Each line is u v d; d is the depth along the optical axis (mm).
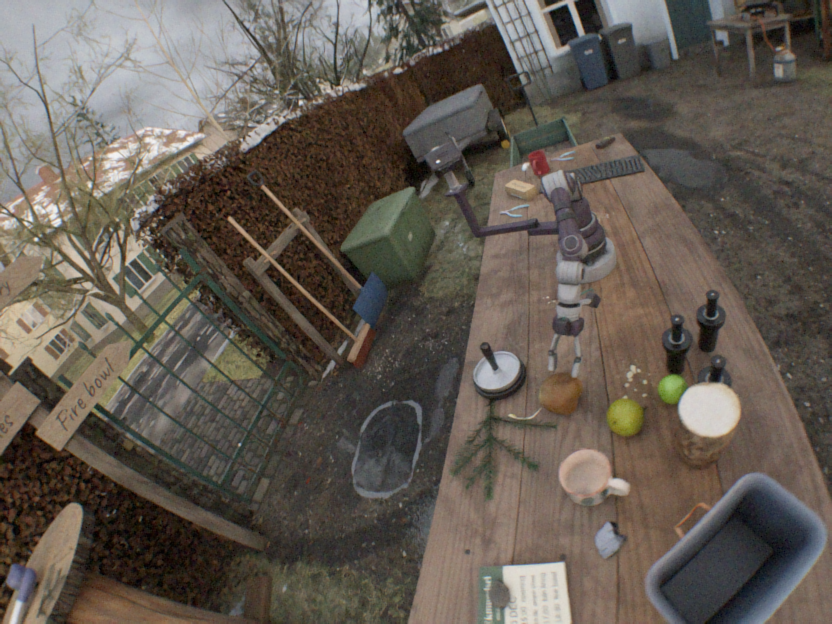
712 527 294
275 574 1365
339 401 2193
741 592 263
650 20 4093
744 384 476
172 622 798
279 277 2489
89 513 749
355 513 1487
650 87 3807
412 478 1511
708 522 292
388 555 1251
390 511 1421
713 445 349
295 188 2833
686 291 688
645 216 949
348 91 3848
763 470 366
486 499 587
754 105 2304
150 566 1226
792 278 1165
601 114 3808
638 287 776
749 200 1631
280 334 2285
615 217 1021
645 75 4297
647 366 620
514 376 734
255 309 2146
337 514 1523
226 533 1373
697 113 2705
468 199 3659
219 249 2073
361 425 1935
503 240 1248
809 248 1191
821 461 680
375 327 2656
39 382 978
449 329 2213
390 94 4858
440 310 2413
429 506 1360
